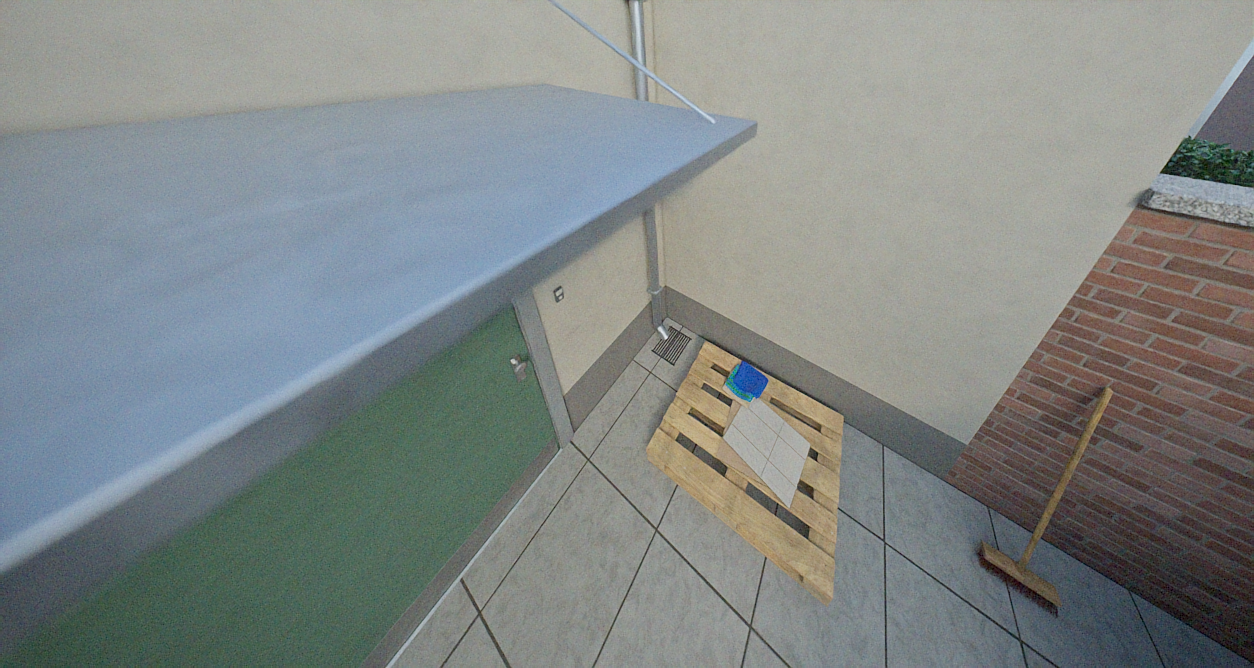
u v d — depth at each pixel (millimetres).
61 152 442
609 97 1073
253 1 661
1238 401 1074
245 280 242
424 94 949
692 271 2417
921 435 1815
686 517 1646
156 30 579
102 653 665
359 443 988
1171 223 1015
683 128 735
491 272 264
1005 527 1671
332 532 975
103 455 142
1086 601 1454
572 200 386
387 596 1164
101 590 648
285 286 238
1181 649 1346
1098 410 1265
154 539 143
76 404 160
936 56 1183
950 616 1397
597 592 1410
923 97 1249
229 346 193
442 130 627
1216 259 990
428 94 958
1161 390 1172
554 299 1590
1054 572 1532
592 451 1889
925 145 1302
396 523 1138
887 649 1312
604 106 927
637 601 1392
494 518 1541
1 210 310
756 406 2040
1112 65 965
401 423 1083
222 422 156
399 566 1180
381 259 271
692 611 1375
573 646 1282
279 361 186
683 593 1419
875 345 1769
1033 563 1556
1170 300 1076
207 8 618
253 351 191
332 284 243
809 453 1933
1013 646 1333
